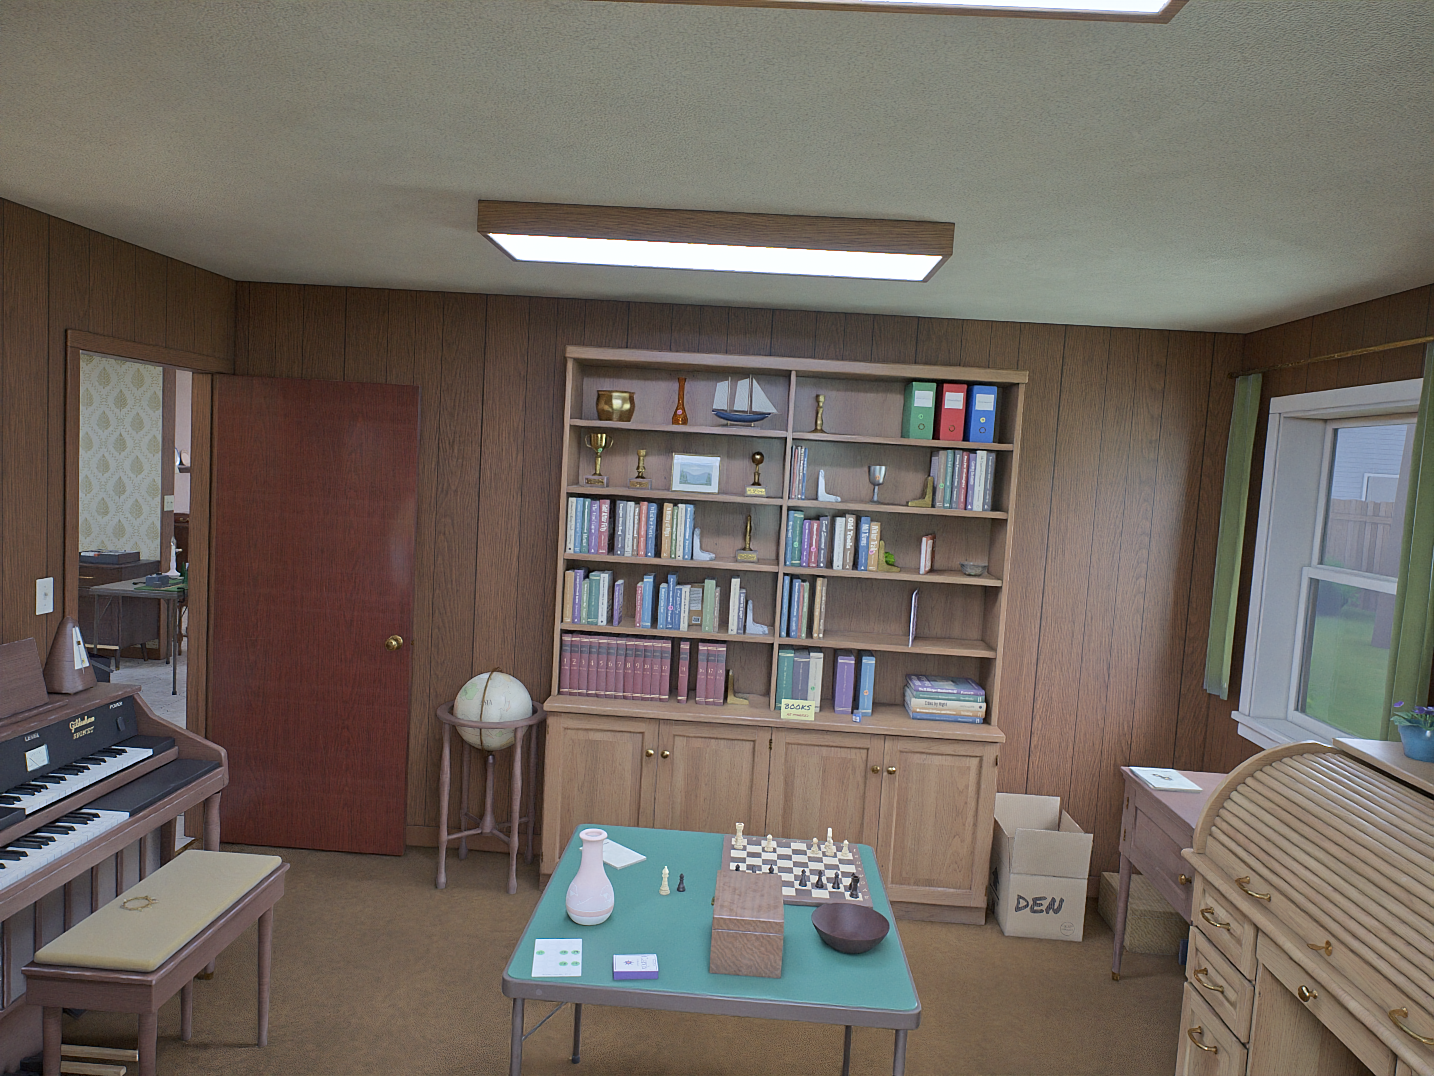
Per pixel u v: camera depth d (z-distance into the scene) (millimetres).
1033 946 3687
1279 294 3156
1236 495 3840
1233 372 3978
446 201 2593
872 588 4101
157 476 7339
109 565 6938
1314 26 1347
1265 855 2434
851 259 2648
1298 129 1729
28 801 2510
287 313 4133
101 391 7309
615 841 2679
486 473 4147
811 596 4115
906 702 4050
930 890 3806
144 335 3546
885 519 4077
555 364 4099
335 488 4033
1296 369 3572
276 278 4022
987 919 3890
